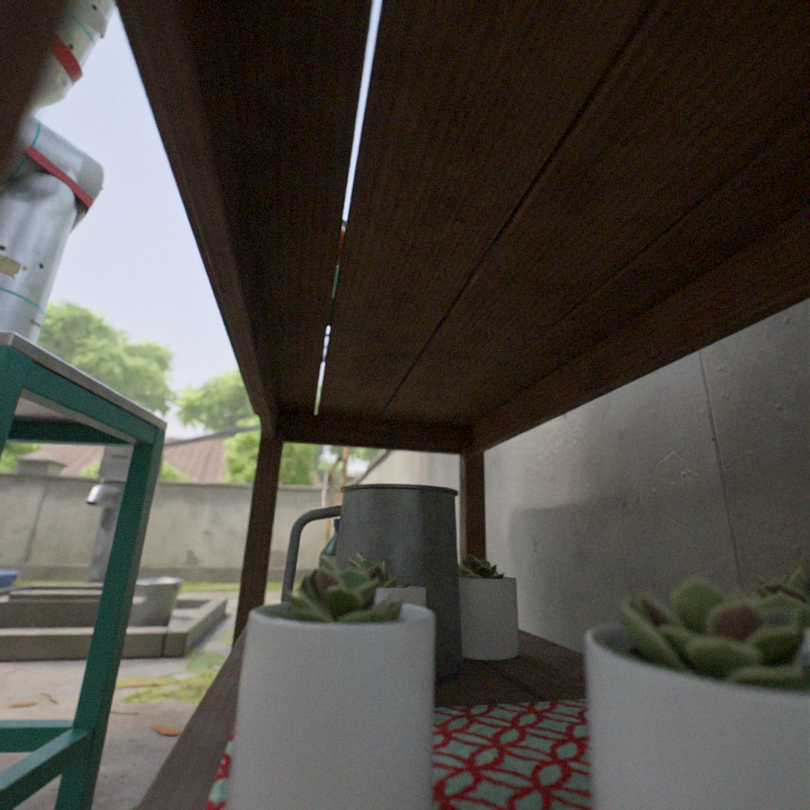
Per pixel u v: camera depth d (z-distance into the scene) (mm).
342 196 391
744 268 437
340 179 373
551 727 348
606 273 490
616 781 165
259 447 987
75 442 749
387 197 391
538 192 381
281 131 330
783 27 257
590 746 187
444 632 480
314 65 284
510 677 498
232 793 206
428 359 731
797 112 306
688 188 372
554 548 983
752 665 162
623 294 530
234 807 201
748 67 278
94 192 750
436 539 507
